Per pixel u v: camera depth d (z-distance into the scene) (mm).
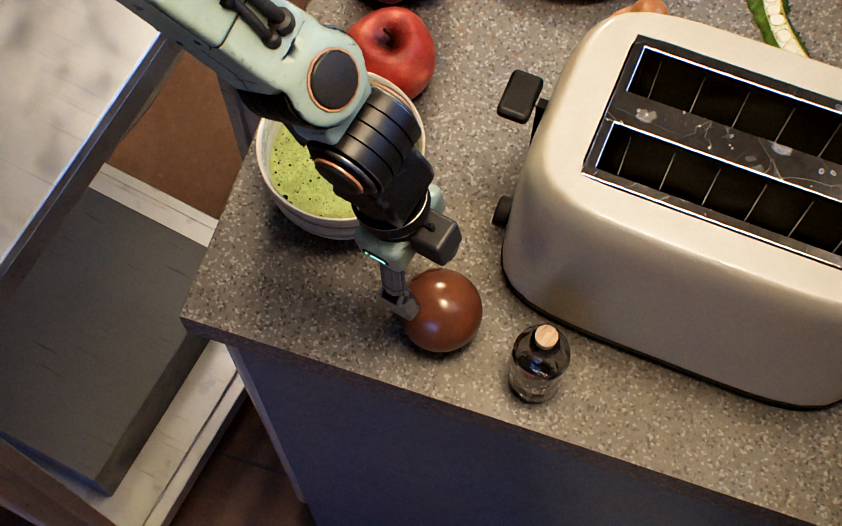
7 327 1670
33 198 973
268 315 982
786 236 796
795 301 792
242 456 1868
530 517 1247
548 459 1015
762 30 1058
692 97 871
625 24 847
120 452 1642
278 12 622
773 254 793
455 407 964
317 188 972
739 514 974
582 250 840
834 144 857
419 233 783
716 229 799
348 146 677
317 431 1207
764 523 973
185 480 1715
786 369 880
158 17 618
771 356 868
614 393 960
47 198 975
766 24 1057
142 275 1692
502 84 1047
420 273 944
